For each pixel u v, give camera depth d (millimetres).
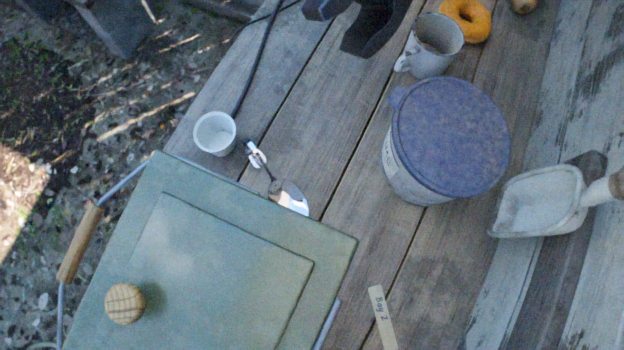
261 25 547
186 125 505
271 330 243
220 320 245
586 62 408
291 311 247
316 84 519
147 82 1442
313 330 250
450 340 430
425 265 455
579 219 264
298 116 507
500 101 514
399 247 461
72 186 1324
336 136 499
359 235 465
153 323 244
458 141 371
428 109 380
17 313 1202
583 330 241
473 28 506
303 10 392
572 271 271
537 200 349
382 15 388
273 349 240
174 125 1385
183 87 1438
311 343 248
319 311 253
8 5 1585
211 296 249
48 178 1342
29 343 1174
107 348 238
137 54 1480
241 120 506
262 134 501
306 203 470
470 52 536
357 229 467
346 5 352
